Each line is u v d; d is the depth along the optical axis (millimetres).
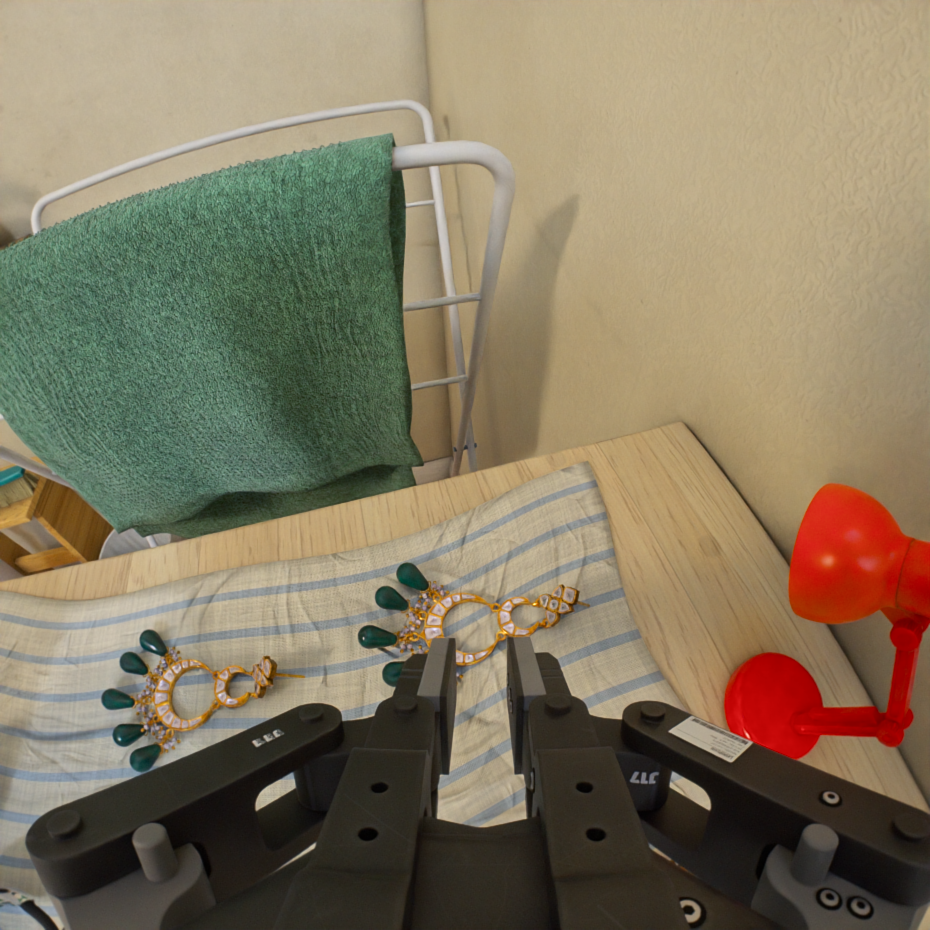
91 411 256
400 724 76
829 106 99
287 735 70
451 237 671
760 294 163
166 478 318
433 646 117
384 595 165
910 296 97
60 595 174
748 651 150
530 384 492
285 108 527
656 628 161
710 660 150
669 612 165
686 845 58
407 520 201
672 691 142
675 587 172
